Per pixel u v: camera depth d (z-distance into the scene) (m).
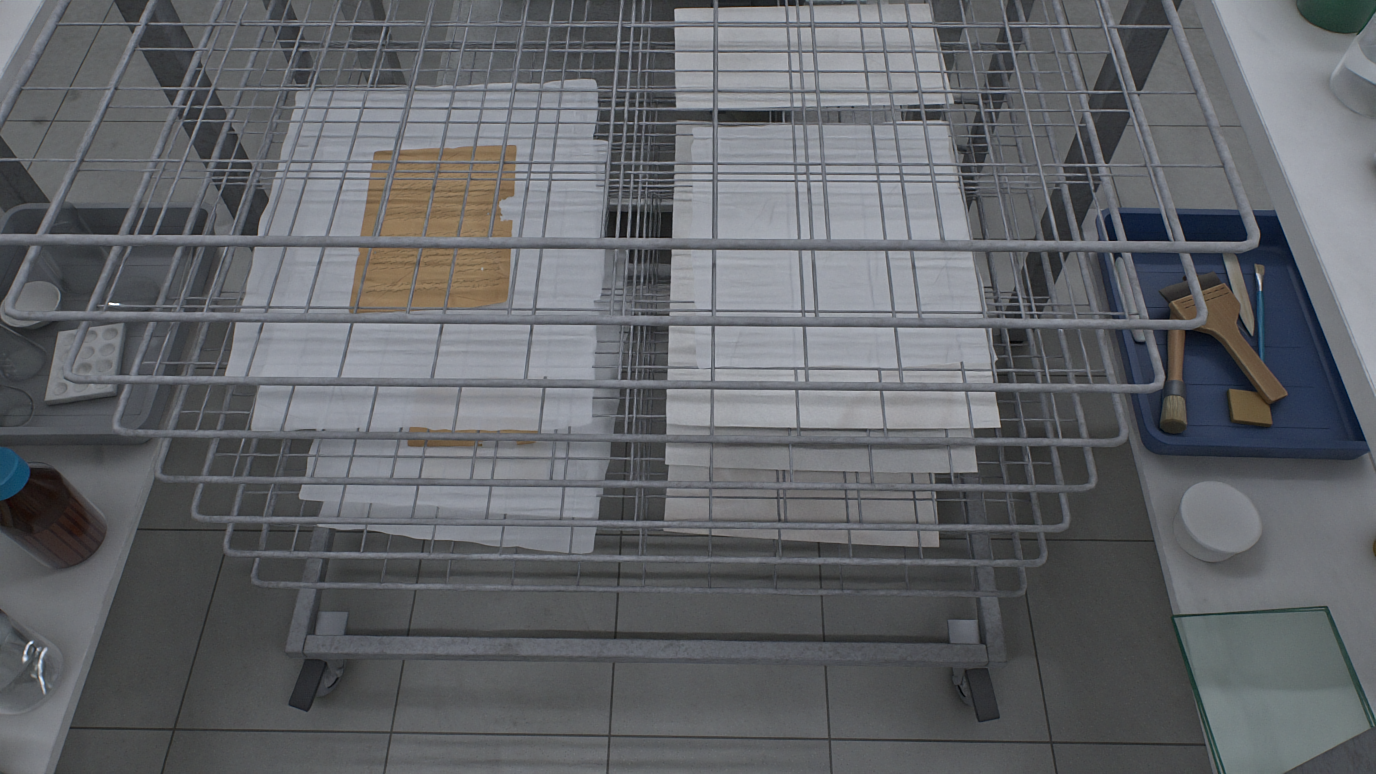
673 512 1.233
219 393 1.745
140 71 2.196
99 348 1.408
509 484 0.976
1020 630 1.504
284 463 1.282
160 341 1.431
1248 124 0.874
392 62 1.531
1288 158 0.829
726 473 1.265
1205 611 1.205
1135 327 0.755
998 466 1.653
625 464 1.662
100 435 1.286
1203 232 1.488
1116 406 0.916
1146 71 1.289
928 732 1.426
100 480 1.315
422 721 1.441
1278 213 0.827
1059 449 1.669
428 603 1.536
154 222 1.512
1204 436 1.331
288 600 1.541
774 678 1.469
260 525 1.609
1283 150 0.834
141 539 1.598
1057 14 1.081
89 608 1.221
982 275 1.868
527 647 1.361
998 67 1.342
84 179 2.023
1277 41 0.908
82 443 1.332
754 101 1.130
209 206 1.491
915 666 1.364
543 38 1.996
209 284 1.489
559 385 0.833
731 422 1.006
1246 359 1.366
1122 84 0.770
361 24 0.822
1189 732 1.422
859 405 1.017
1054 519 1.601
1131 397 1.358
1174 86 2.138
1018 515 1.605
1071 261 1.884
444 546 1.587
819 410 1.014
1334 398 1.360
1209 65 2.172
